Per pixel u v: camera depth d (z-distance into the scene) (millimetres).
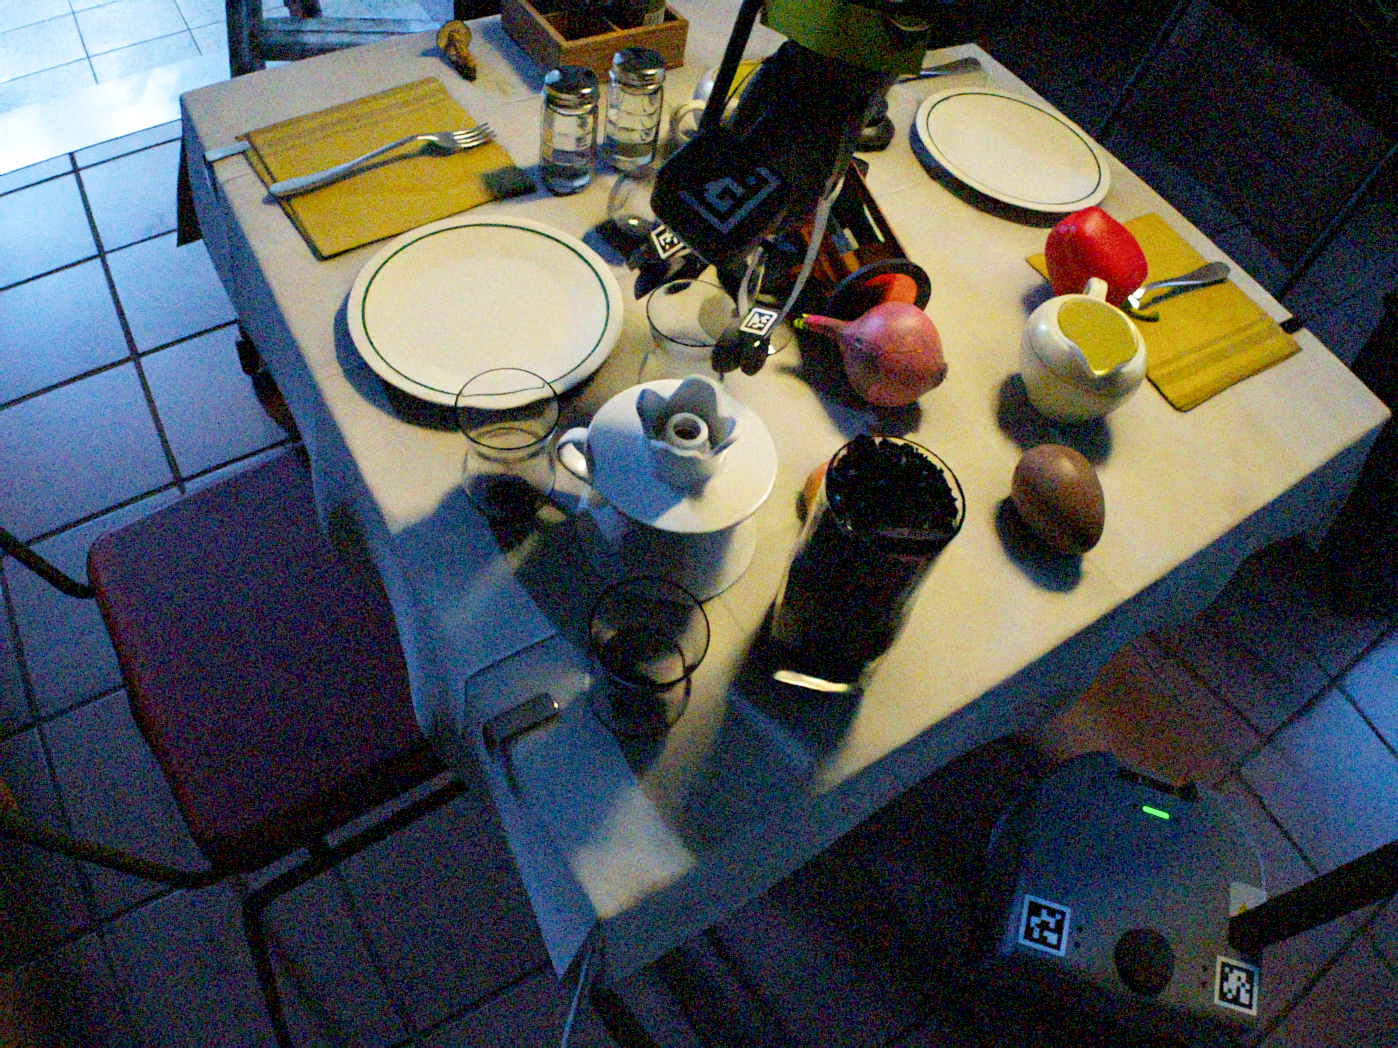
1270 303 872
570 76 750
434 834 1255
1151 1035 1207
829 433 707
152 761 1253
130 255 1759
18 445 1498
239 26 1254
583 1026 1148
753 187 442
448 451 658
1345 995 1258
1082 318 743
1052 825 1191
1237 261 2181
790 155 465
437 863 1235
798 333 760
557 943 594
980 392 750
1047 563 667
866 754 575
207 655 863
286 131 827
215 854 781
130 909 1146
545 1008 1154
